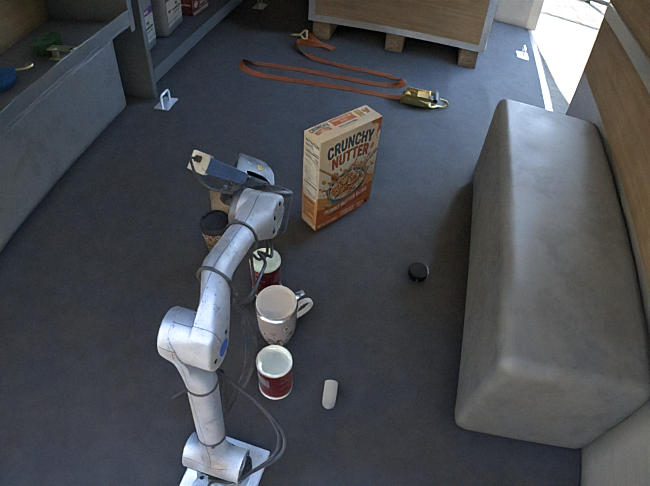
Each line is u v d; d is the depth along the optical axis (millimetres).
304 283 1207
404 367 1070
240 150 1536
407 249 1302
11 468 833
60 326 1071
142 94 1714
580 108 1452
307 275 1224
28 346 1026
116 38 1544
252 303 1158
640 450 720
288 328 1004
